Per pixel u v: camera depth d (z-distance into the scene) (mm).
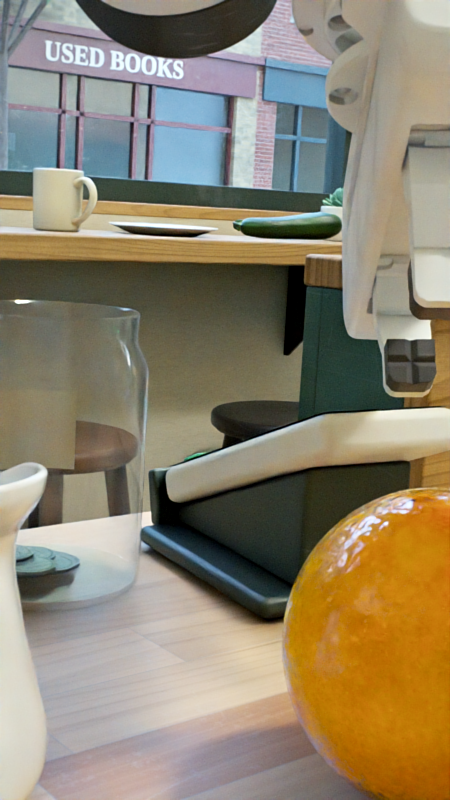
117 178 2074
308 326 721
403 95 328
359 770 320
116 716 403
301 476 505
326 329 708
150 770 366
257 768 371
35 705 319
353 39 459
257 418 2002
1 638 305
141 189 2110
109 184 2065
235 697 424
